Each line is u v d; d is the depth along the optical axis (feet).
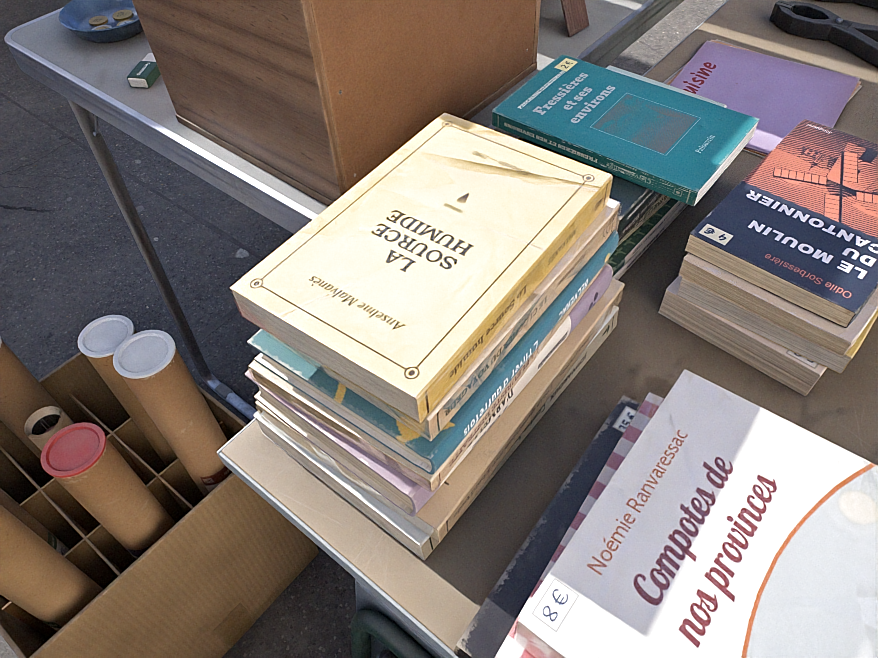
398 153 1.366
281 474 1.443
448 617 1.244
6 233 5.578
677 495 1.102
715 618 0.981
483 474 1.298
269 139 1.989
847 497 1.090
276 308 1.109
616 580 1.019
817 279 1.404
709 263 1.516
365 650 2.503
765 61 2.383
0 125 6.591
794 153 1.671
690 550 1.043
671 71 2.396
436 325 1.073
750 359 1.568
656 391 1.541
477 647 1.157
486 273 1.142
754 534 1.056
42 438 2.548
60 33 2.742
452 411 1.110
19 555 2.218
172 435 2.573
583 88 1.834
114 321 2.669
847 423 1.471
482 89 2.239
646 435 1.175
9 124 6.597
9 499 2.603
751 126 1.692
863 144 1.683
